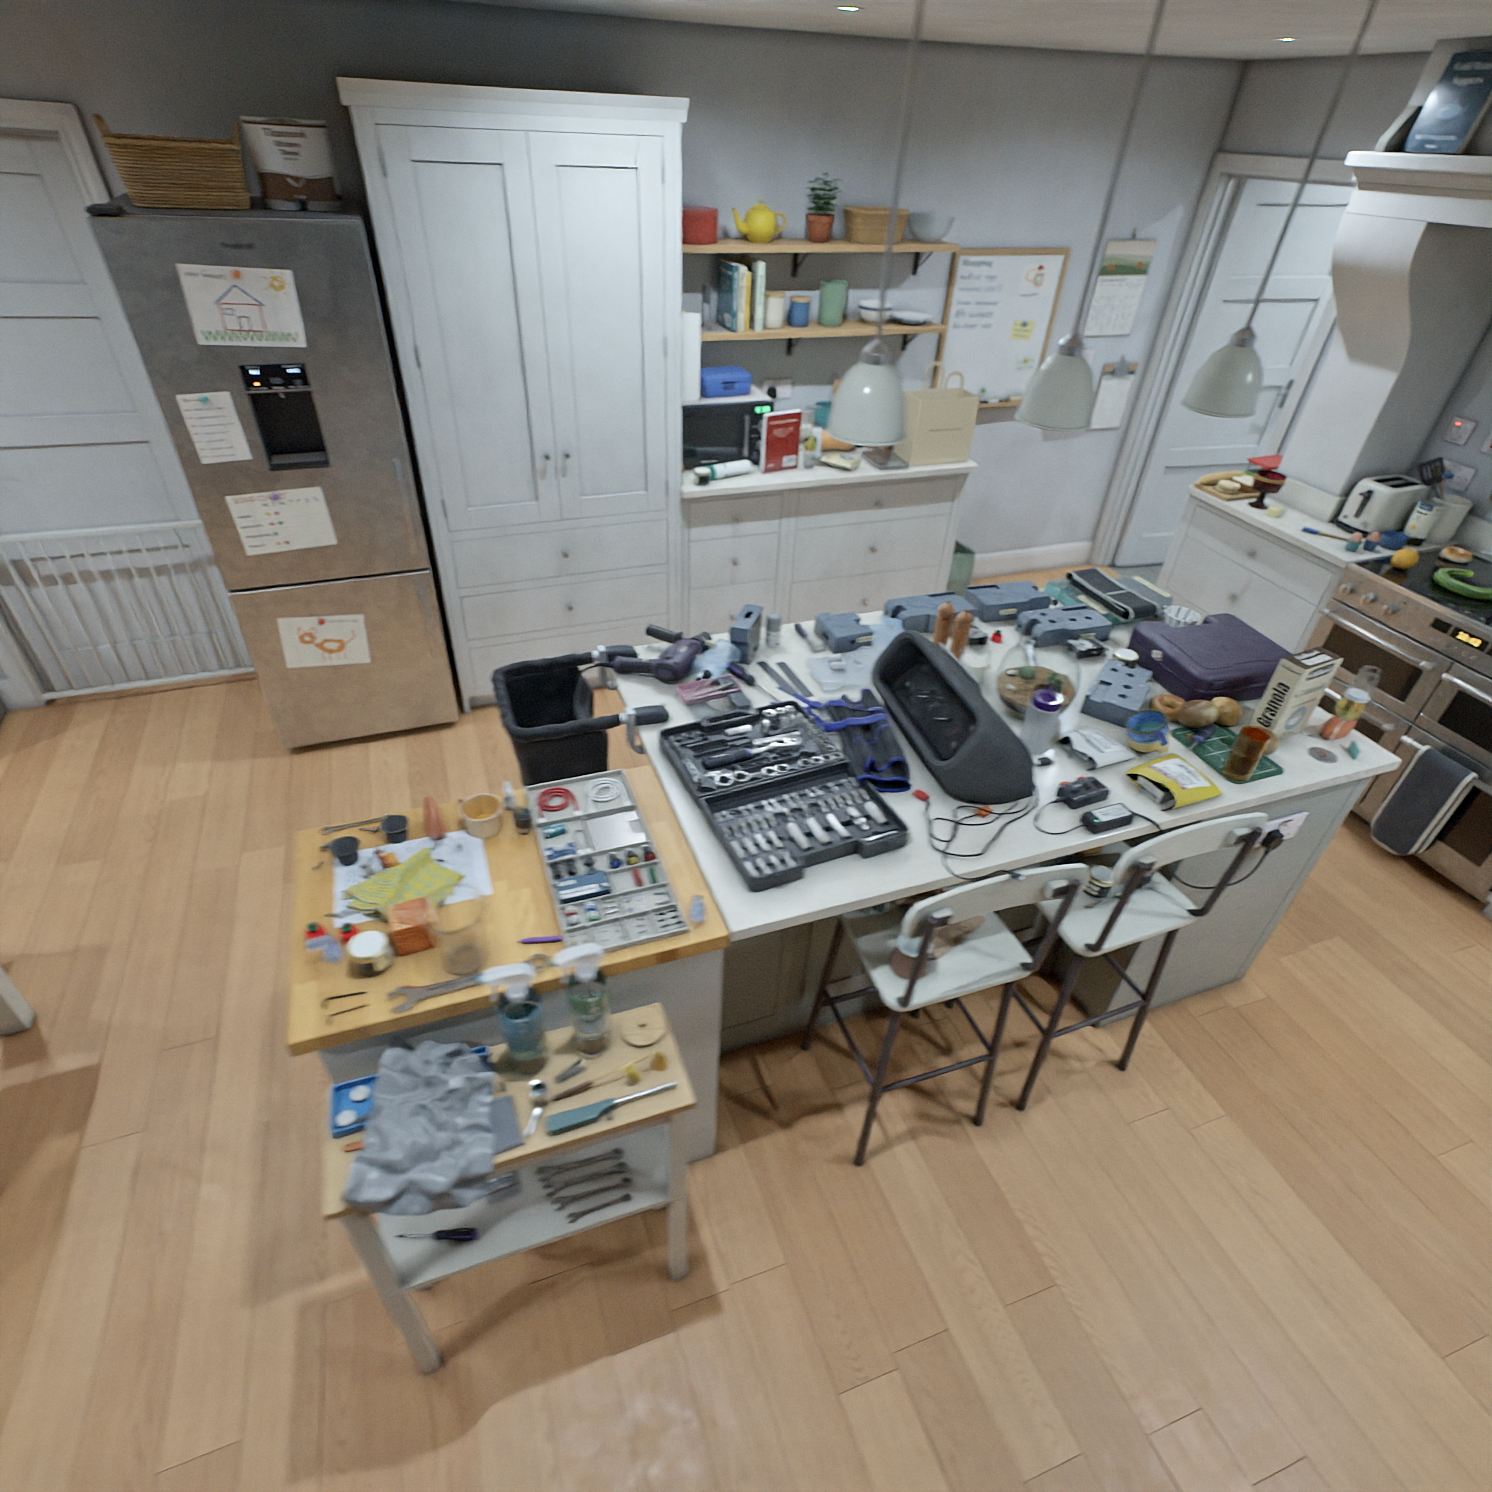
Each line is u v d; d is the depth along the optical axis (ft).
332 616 10.563
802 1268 6.691
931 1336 6.357
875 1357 6.231
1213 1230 7.045
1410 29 8.233
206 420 8.898
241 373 8.759
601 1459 5.708
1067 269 13.618
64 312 9.988
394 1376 6.029
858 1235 6.904
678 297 10.071
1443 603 9.711
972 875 6.017
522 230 9.145
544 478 10.795
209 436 8.990
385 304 10.768
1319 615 11.077
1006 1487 5.682
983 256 12.984
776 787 6.493
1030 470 15.692
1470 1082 8.257
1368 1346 6.440
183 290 8.221
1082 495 16.460
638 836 6.115
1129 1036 7.940
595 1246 6.759
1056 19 8.041
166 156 8.086
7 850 9.911
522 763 7.171
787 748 6.853
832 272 12.405
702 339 11.646
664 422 10.896
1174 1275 6.758
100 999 8.374
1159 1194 7.262
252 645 10.435
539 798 6.383
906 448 12.641
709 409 11.653
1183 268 14.188
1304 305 14.947
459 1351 6.160
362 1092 4.914
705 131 10.848
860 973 8.199
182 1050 7.970
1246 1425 6.015
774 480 11.919
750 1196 7.120
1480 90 8.812
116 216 7.835
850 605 13.728
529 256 9.308
